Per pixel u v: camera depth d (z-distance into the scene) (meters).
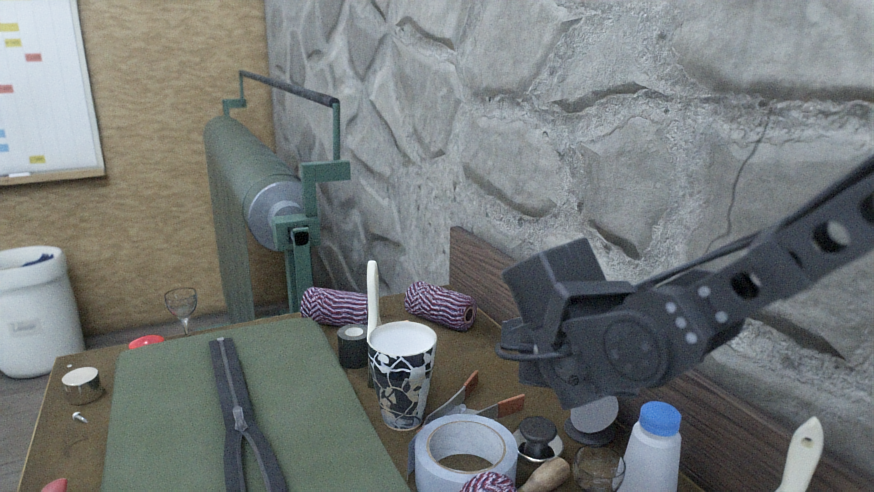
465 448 0.645
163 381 0.714
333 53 1.674
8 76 2.215
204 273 2.843
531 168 0.837
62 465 0.617
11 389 2.253
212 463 0.586
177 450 0.601
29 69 2.239
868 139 0.420
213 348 0.782
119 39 2.365
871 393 0.442
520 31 0.812
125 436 0.612
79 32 2.275
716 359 0.580
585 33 0.690
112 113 2.442
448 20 1.003
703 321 0.346
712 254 0.411
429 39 1.083
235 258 1.644
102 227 2.569
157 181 2.611
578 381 0.425
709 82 0.542
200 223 2.757
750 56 0.499
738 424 0.540
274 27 2.425
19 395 2.215
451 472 0.558
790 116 0.474
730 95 0.523
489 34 0.888
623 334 0.374
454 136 1.046
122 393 0.689
